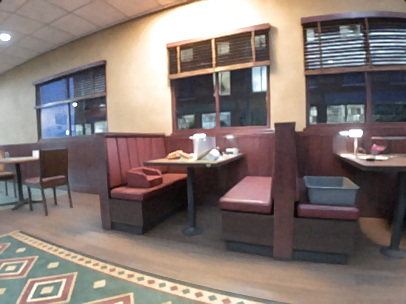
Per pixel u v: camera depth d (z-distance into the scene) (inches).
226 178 116.90
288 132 60.96
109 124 144.55
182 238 82.37
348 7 86.89
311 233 61.25
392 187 87.90
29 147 184.69
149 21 125.61
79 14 118.17
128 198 85.50
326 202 60.61
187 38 114.85
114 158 91.99
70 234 86.07
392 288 45.60
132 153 102.64
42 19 116.64
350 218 56.89
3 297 44.11
